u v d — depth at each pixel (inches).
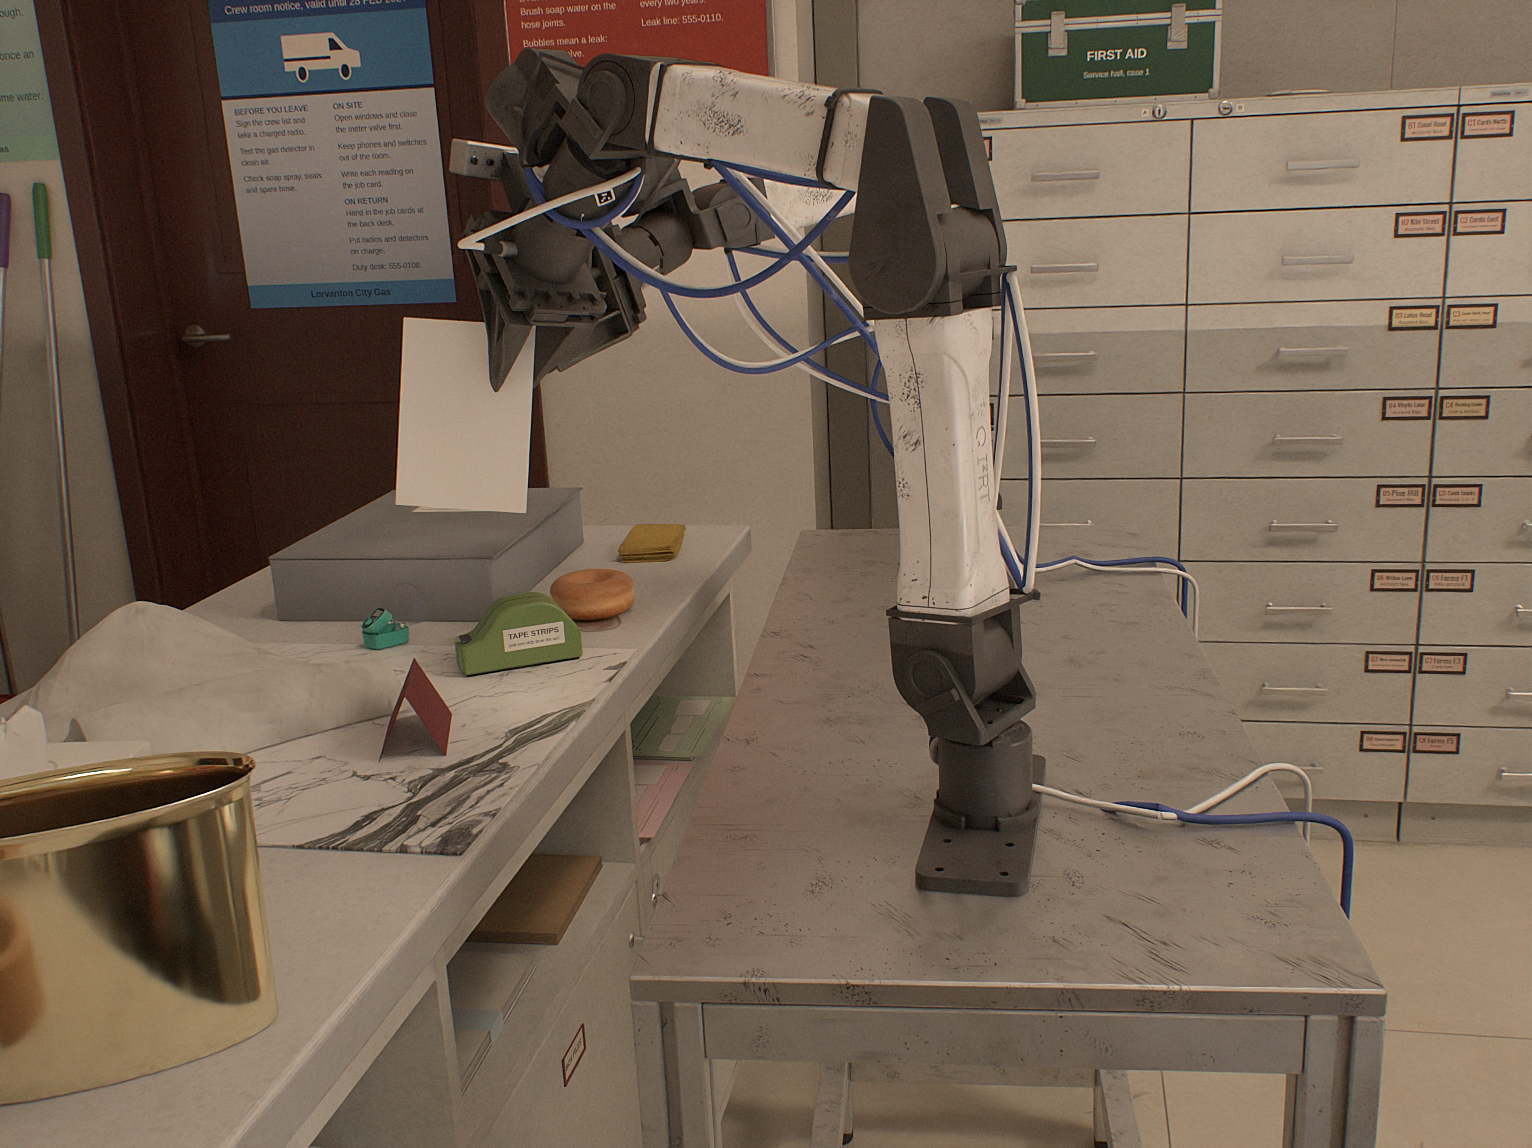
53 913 29.56
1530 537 100.86
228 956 31.66
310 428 131.96
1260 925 32.74
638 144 38.08
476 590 62.28
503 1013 49.15
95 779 32.27
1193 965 31.26
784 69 108.93
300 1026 32.81
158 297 129.73
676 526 74.83
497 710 51.67
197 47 124.13
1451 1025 86.72
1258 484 103.31
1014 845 36.27
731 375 116.13
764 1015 31.83
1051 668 49.93
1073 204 100.44
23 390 128.44
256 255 128.14
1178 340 101.62
